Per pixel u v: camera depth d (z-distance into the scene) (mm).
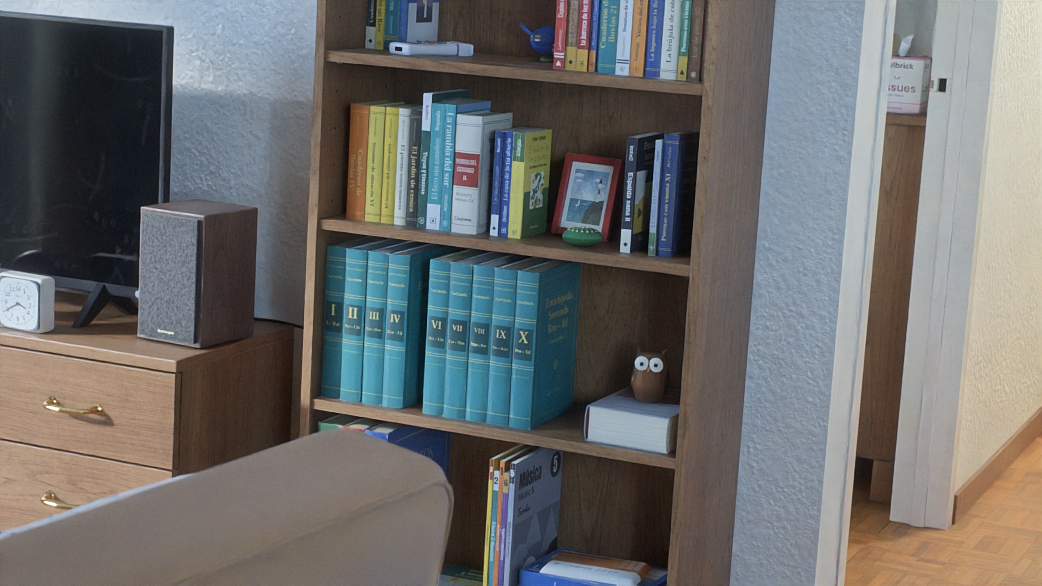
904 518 4680
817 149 3539
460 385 3570
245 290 3776
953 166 4513
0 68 3884
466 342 3556
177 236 3659
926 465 4630
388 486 1664
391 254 3595
